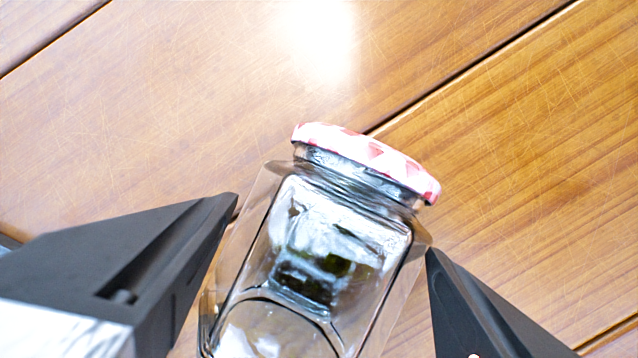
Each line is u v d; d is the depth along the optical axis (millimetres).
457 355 80
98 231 64
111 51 179
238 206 170
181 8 176
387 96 165
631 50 155
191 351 169
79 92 180
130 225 69
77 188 178
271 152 169
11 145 182
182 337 170
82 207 177
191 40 175
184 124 174
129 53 178
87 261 56
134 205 175
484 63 162
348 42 168
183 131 174
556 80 158
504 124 158
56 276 51
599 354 152
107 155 177
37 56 183
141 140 176
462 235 159
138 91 177
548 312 154
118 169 176
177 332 73
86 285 51
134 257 61
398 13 166
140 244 64
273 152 169
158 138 175
